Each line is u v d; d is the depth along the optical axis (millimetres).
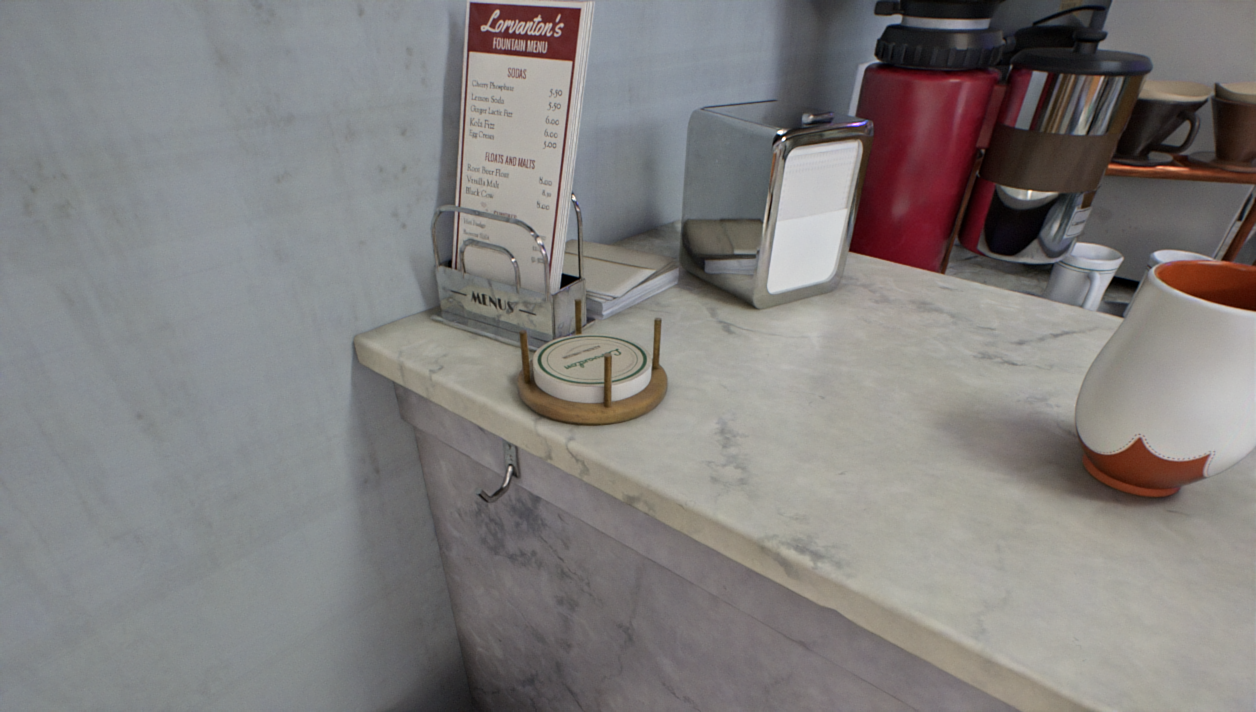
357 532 706
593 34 657
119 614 559
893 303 668
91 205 433
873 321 635
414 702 902
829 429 492
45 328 442
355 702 817
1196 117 853
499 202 571
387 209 579
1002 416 507
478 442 606
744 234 622
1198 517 418
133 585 557
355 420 646
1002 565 384
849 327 625
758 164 580
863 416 506
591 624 658
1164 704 314
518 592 726
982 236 836
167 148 449
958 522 413
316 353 588
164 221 465
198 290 499
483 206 580
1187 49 975
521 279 583
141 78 424
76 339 457
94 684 569
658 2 699
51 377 456
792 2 856
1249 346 352
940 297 680
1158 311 375
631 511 512
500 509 663
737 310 652
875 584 372
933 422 500
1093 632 347
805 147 585
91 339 463
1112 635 345
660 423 496
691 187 663
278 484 615
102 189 433
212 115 459
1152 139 906
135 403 500
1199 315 357
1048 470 455
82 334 458
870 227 869
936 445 477
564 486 553
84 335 459
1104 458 424
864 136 597
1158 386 382
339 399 624
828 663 471
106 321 465
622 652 646
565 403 492
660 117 772
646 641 609
